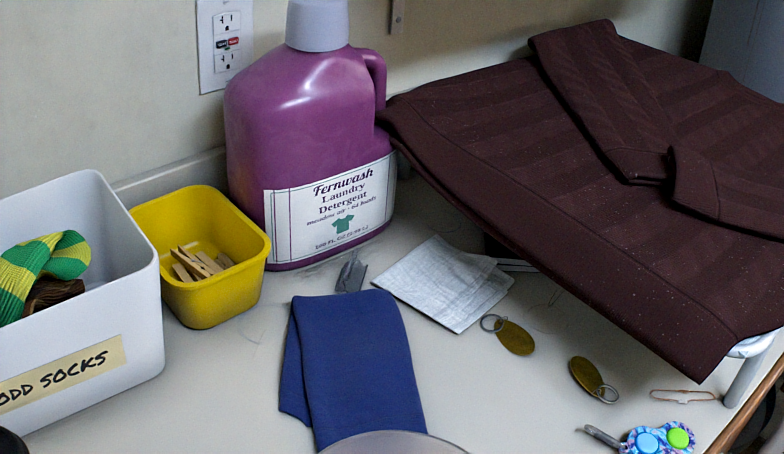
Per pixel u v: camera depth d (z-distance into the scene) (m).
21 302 0.506
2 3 0.525
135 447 0.543
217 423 0.577
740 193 0.707
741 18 1.150
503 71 0.947
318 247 0.755
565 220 0.653
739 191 0.711
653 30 1.357
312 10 0.630
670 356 0.550
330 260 0.777
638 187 0.727
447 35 0.957
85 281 0.691
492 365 0.665
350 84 0.675
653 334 0.567
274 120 0.639
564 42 1.015
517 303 0.742
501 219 0.674
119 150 0.702
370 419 0.587
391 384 0.616
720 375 0.666
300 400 0.604
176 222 0.744
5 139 0.597
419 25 0.911
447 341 0.688
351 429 0.581
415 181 0.926
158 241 0.736
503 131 0.802
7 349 0.465
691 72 1.051
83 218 0.659
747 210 0.678
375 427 0.580
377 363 0.631
